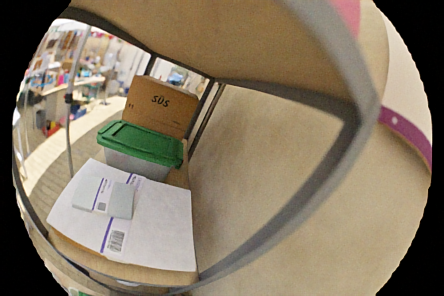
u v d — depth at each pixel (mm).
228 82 488
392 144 85
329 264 111
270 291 161
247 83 336
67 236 112
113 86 3369
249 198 314
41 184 525
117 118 2489
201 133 929
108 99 3030
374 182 102
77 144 1309
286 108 292
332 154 112
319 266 122
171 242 251
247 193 326
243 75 308
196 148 945
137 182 343
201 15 95
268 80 234
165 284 189
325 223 148
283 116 294
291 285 138
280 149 275
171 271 224
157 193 353
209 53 242
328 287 88
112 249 163
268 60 143
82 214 173
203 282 187
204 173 634
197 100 540
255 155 346
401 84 53
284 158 259
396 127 71
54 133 1066
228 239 327
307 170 207
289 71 139
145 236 231
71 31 2247
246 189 334
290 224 104
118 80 3577
